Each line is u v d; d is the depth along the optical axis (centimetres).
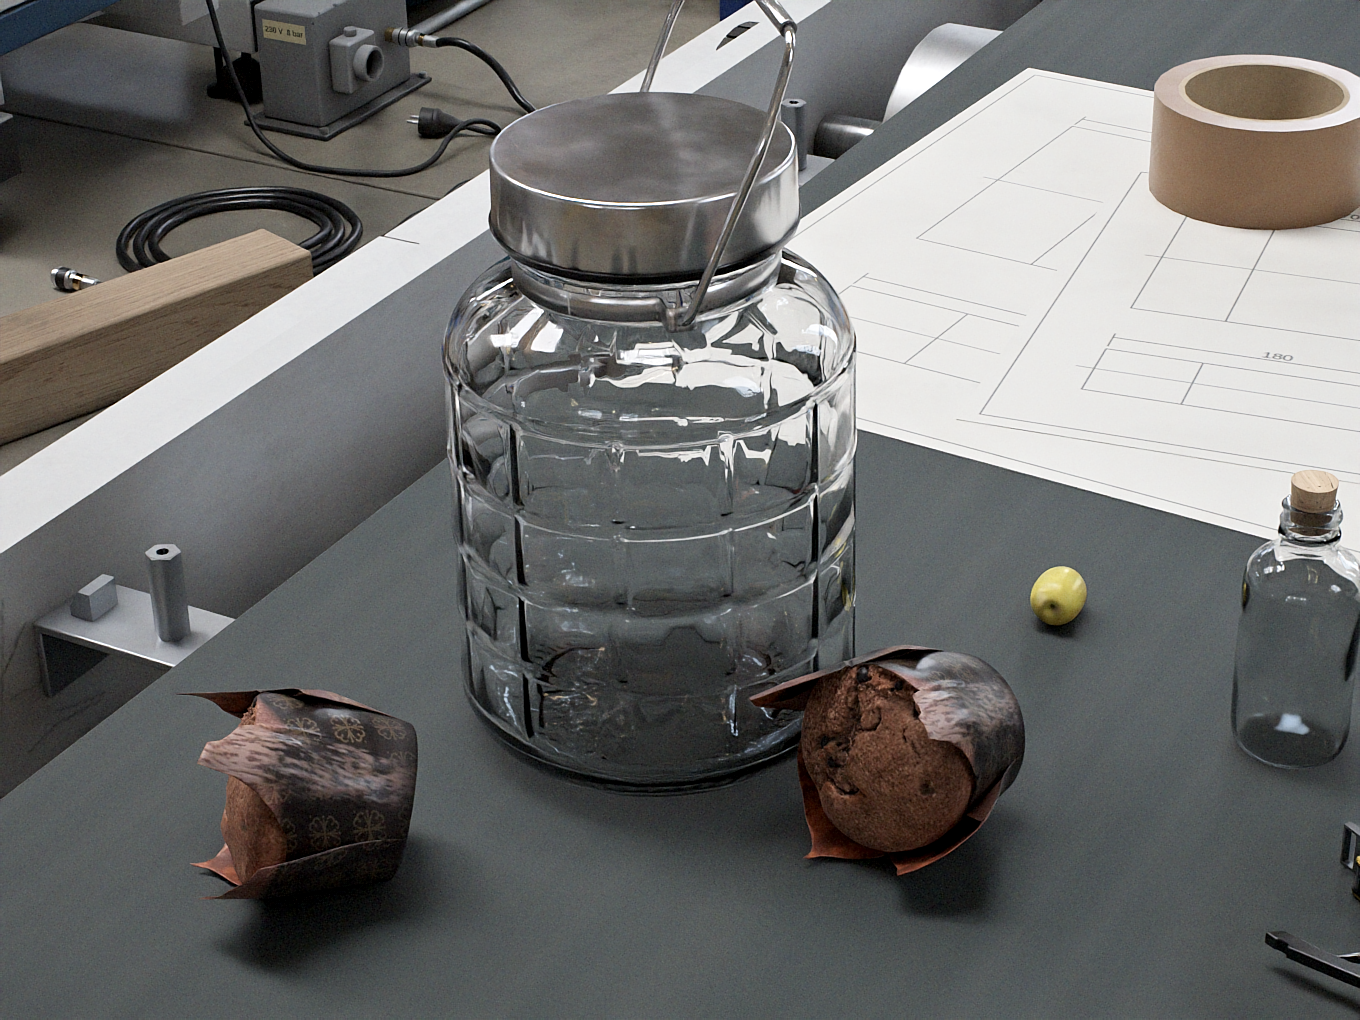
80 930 86.5
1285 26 156.9
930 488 110.3
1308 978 83.1
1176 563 104.7
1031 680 97.8
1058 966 83.9
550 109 89.3
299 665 99.8
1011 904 86.6
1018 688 97.4
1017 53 154.0
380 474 130.4
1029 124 144.4
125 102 391.0
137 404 129.2
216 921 86.7
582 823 90.9
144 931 86.3
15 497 121.5
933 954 84.5
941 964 84.1
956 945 84.9
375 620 102.4
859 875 88.1
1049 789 92.0
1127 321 123.2
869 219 133.9
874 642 100.3
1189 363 119.4
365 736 85.7
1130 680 97.7
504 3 425.0
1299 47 153.8
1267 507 108.3
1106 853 88.8
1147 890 87.1
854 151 141.8
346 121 380.4
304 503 125.3
